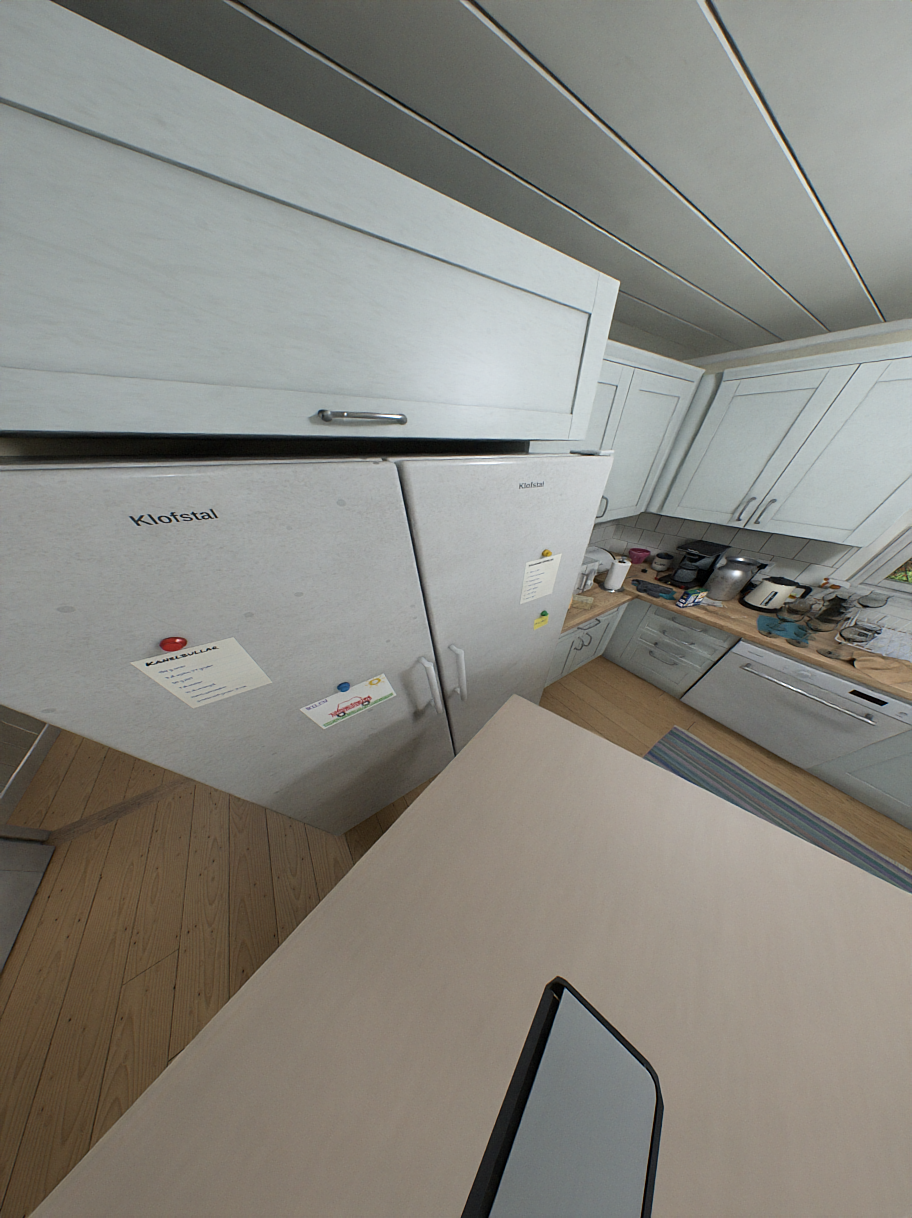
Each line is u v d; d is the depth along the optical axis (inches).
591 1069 13.09
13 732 58.29
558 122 15.95
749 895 18.16
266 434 16.72
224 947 37.90
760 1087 12.72
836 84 14.27
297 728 26.79
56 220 10.43
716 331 44.93
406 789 51.98
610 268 29.04
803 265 28.53
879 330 42.06
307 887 43.06
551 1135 11.83
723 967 15.65
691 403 53.47
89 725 16.86
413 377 19.31
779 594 56.37
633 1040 13.73
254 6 11.75
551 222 23.08
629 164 18.33
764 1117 12.15
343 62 13.47
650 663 74.69
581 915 17.38
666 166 18.46
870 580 57.09
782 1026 14.06
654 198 20.84
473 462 20.74
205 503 13.94
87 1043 31.80
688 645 64.12
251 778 27.32
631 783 24.19
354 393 18.07
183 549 14.50
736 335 46.54
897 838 48.51
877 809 52.04
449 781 24.32
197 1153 11.52
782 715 54.29
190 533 14.28
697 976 15.38
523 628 40.28
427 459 20.08
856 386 38.75
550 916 17.34
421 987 15.06
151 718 18.64
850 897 18.09
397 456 22.01
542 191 20.39
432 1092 12.62
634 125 16.10
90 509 12.04
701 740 64.61
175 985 35.28
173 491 13.09
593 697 75.68
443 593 27.01
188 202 11.58
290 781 31.05
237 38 12.67
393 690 31.69
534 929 16.88
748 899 18.00
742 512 52.58
